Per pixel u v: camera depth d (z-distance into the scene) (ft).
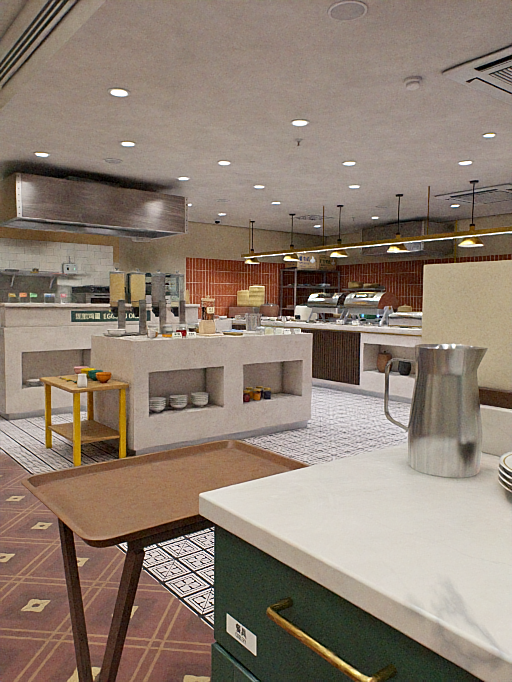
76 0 8.994
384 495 2.433
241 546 2.258
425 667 1.576
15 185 17.494
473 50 9.770
